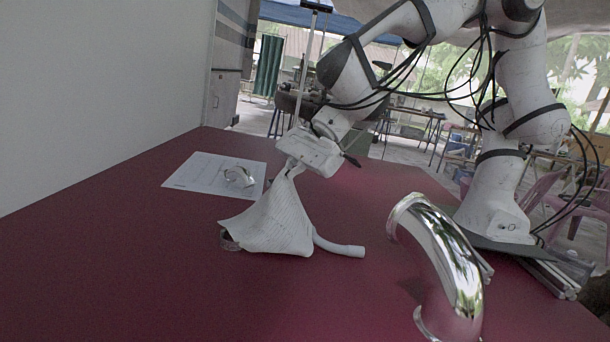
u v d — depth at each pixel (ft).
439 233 1.867
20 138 2.190
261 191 3.469
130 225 2.363
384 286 2.233
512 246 2.937
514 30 2.552
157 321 1.593
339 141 2.580
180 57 4.532
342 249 2.492
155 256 2.074
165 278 1.896
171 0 3.950
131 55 3.316
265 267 2.182
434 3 2.225
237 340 1.574
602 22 8.083
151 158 3.809
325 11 5.327
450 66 44.207
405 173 5.466
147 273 1.908
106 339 1.448
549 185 6.632
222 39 8.815
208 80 5.784
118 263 1.944
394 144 23.382
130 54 3.295
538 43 2.554
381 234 3.015
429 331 1.846
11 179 2.182
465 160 16.856
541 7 2.292
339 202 3.596
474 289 1.750
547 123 2.561
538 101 2.624
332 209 3.366
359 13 14.561
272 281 2.055
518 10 2.257
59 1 2.296
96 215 2.406
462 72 73.580
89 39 2.666
